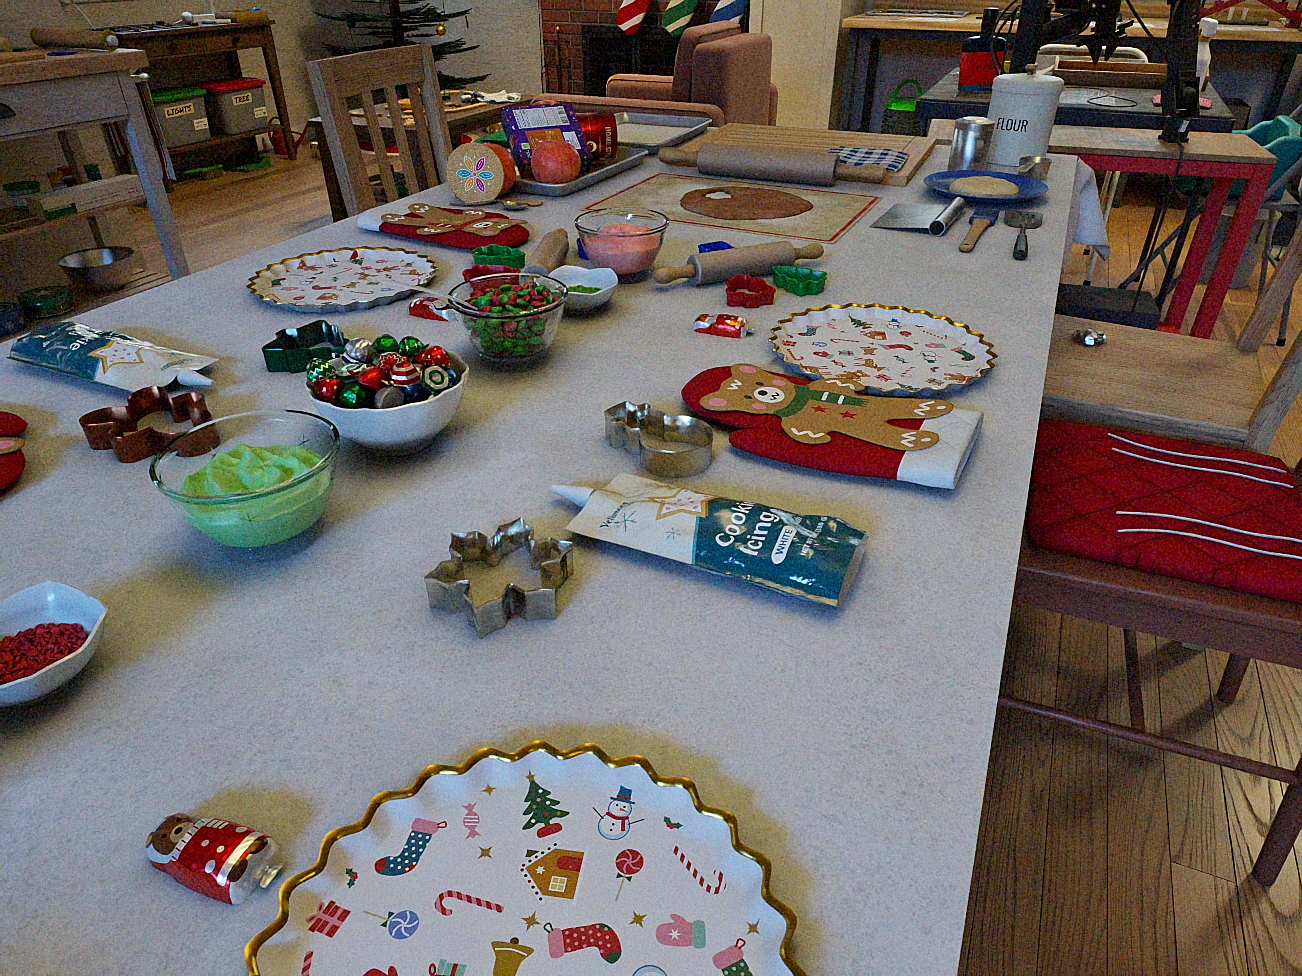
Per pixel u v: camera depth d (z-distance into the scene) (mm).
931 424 709
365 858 395
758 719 466
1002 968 1100
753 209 1335
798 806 419
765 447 689
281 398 798
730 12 4804
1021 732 1429
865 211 1347
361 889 382
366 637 522
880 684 488
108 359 812
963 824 410
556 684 488
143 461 701
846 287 1053
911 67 4907
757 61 3482
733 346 899
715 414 738
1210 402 1456
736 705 475
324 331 905
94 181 2603
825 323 952
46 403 790
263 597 554
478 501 649
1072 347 1656
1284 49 3715
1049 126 1596
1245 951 1120
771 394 760
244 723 464
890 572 575
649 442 726
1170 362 1596
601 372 845
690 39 3249
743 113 3481
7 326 2417
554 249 1075
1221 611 1012
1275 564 1032
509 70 5944
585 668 499
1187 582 1046
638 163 1630
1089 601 1085
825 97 4659
